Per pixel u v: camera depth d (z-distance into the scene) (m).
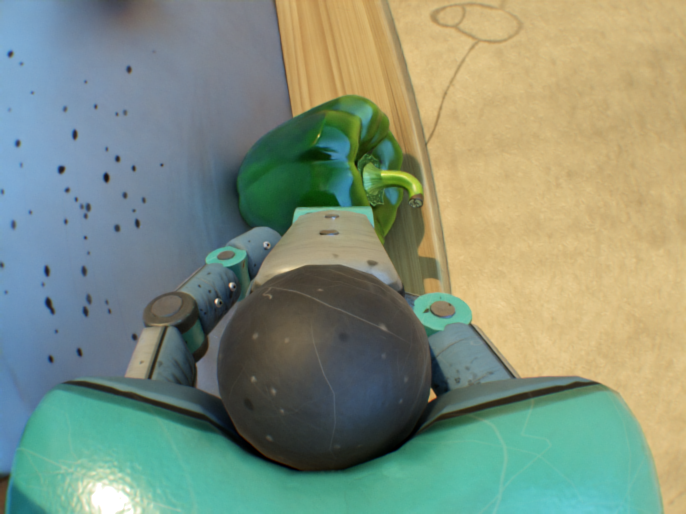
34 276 0.097
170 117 0.161
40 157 0.099
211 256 0.098
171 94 0.161
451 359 0.061
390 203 0.190
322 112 0.148
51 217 0.105
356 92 0.217
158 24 0.149
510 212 0.194
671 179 0.127
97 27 0.115
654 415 0.142
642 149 0.136
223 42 0.194
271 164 0.157
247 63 0.214
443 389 0.060
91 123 0.121
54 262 0.106
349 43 0.212
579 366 0.178
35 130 0.096
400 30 0.209
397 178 0.162
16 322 0.087
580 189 0.165
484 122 0.193
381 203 0.179
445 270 0.215
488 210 0.202
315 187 0.142
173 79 0.162
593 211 0.163
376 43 0.200
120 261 0.134
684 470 0.119
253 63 0.219
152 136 0.152
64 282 0.109
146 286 0.145
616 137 0.145
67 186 0.112
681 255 0.129
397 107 0.202
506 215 0.196
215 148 0.188
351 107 0.152
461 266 0.219
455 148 0.207
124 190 0.138
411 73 0.213
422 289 0.215
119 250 0.134
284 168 0.151
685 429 0.124
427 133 0.216
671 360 0.136
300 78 0.241
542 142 0.174
